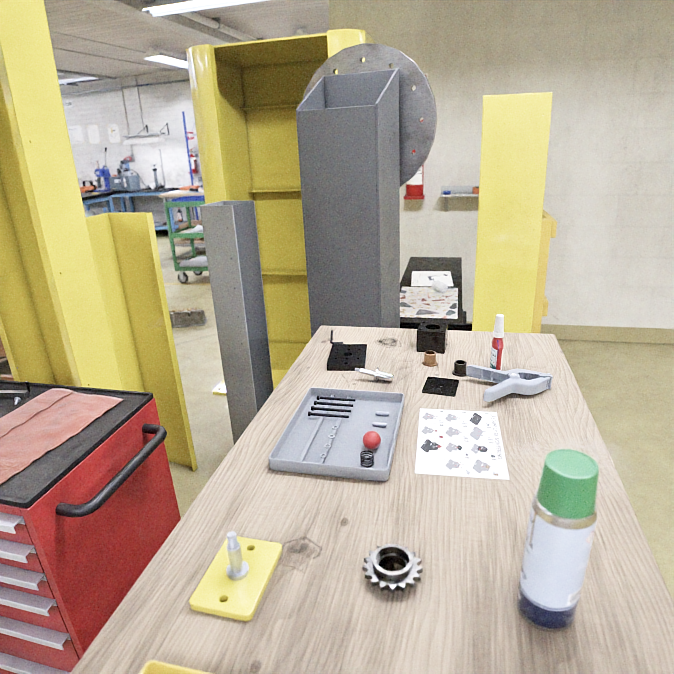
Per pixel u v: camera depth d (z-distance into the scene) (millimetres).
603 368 3061
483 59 2990
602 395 2751
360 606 576
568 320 3466
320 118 1511
